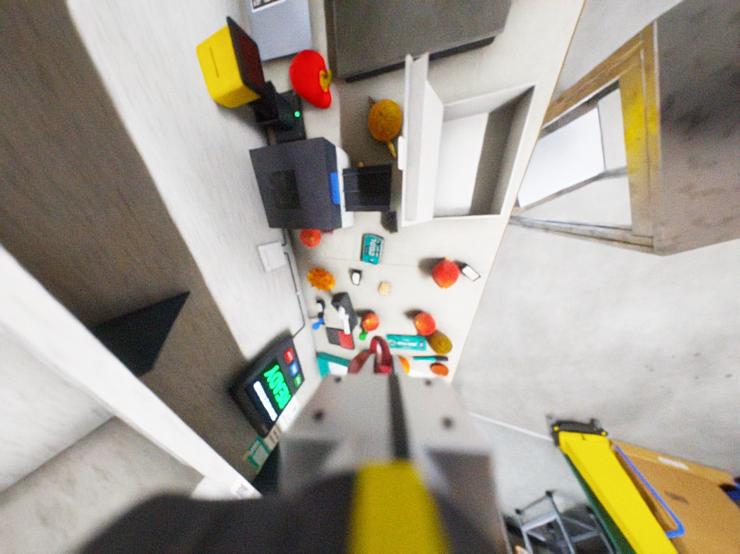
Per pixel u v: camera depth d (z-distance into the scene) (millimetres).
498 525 64
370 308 605
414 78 189
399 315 576
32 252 191
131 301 266
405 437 68
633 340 1120
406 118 206
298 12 309
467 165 346
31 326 96
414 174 226
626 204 871
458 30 251
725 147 235
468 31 248
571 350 1278
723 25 201
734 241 808
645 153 272
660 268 931
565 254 1040
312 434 76
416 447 68
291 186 357
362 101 359
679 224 279
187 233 322
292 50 343
